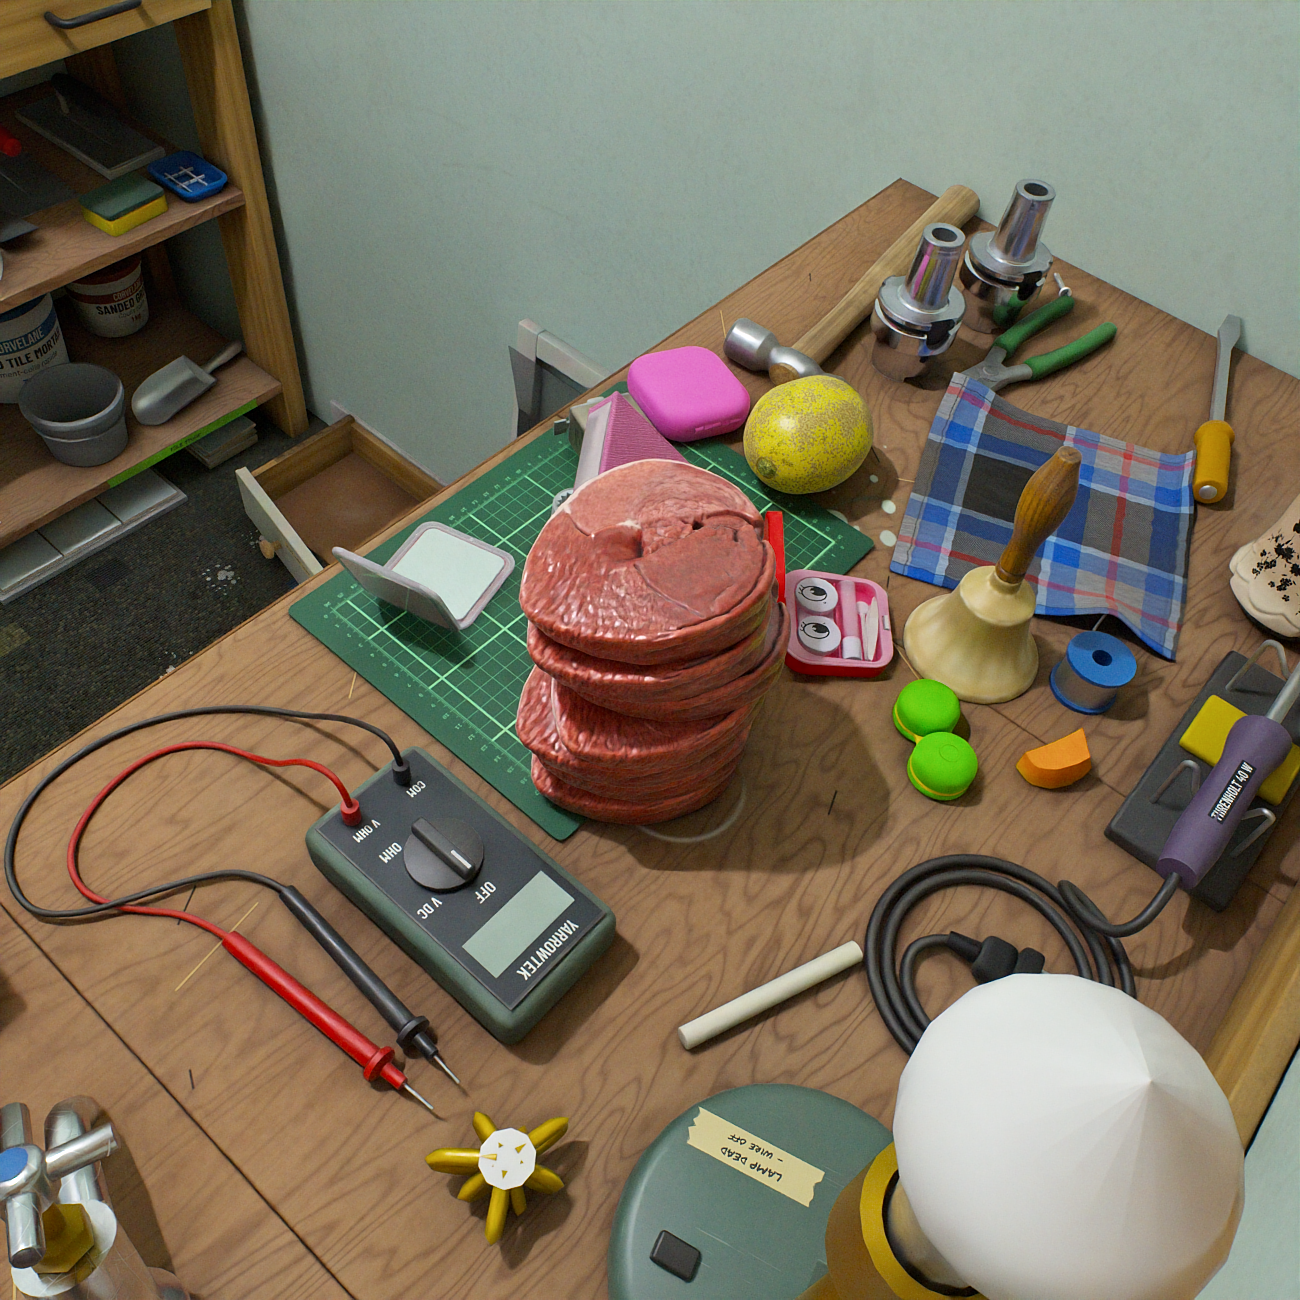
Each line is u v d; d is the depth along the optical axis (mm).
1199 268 905
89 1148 376
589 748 538
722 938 577
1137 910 607
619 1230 476
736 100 1098
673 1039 544
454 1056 531
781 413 720
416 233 1557
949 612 674
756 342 824
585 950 535
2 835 577
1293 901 603
